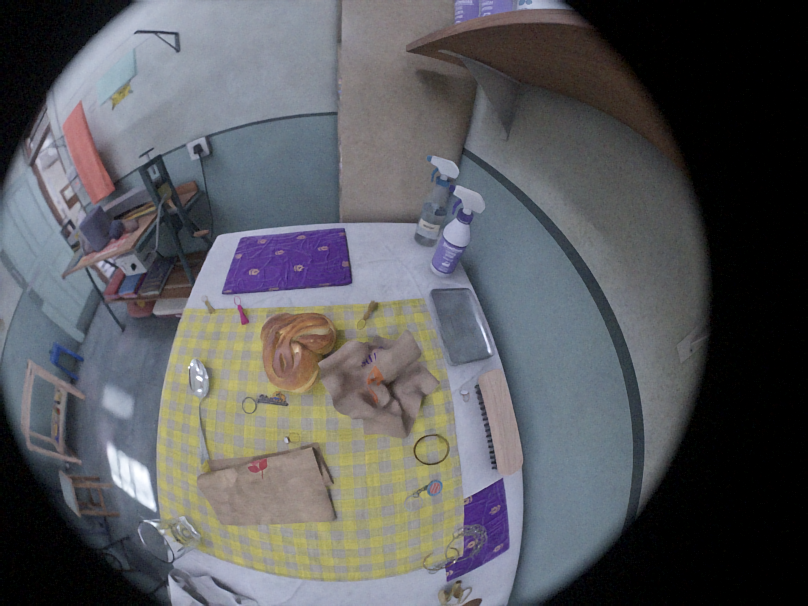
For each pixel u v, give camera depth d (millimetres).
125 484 428
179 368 319
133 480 487
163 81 354
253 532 160
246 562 112
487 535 136
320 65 538
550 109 125
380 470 244
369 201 554
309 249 505
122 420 736
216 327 382
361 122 369
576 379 163
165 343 1161
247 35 327
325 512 194
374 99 321
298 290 441
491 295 397
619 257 98
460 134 375
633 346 73
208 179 936
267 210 1191
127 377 946
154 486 534
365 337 379
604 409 97
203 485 173
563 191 172
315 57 500
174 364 322
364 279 460
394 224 584
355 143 413
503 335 355
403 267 483
